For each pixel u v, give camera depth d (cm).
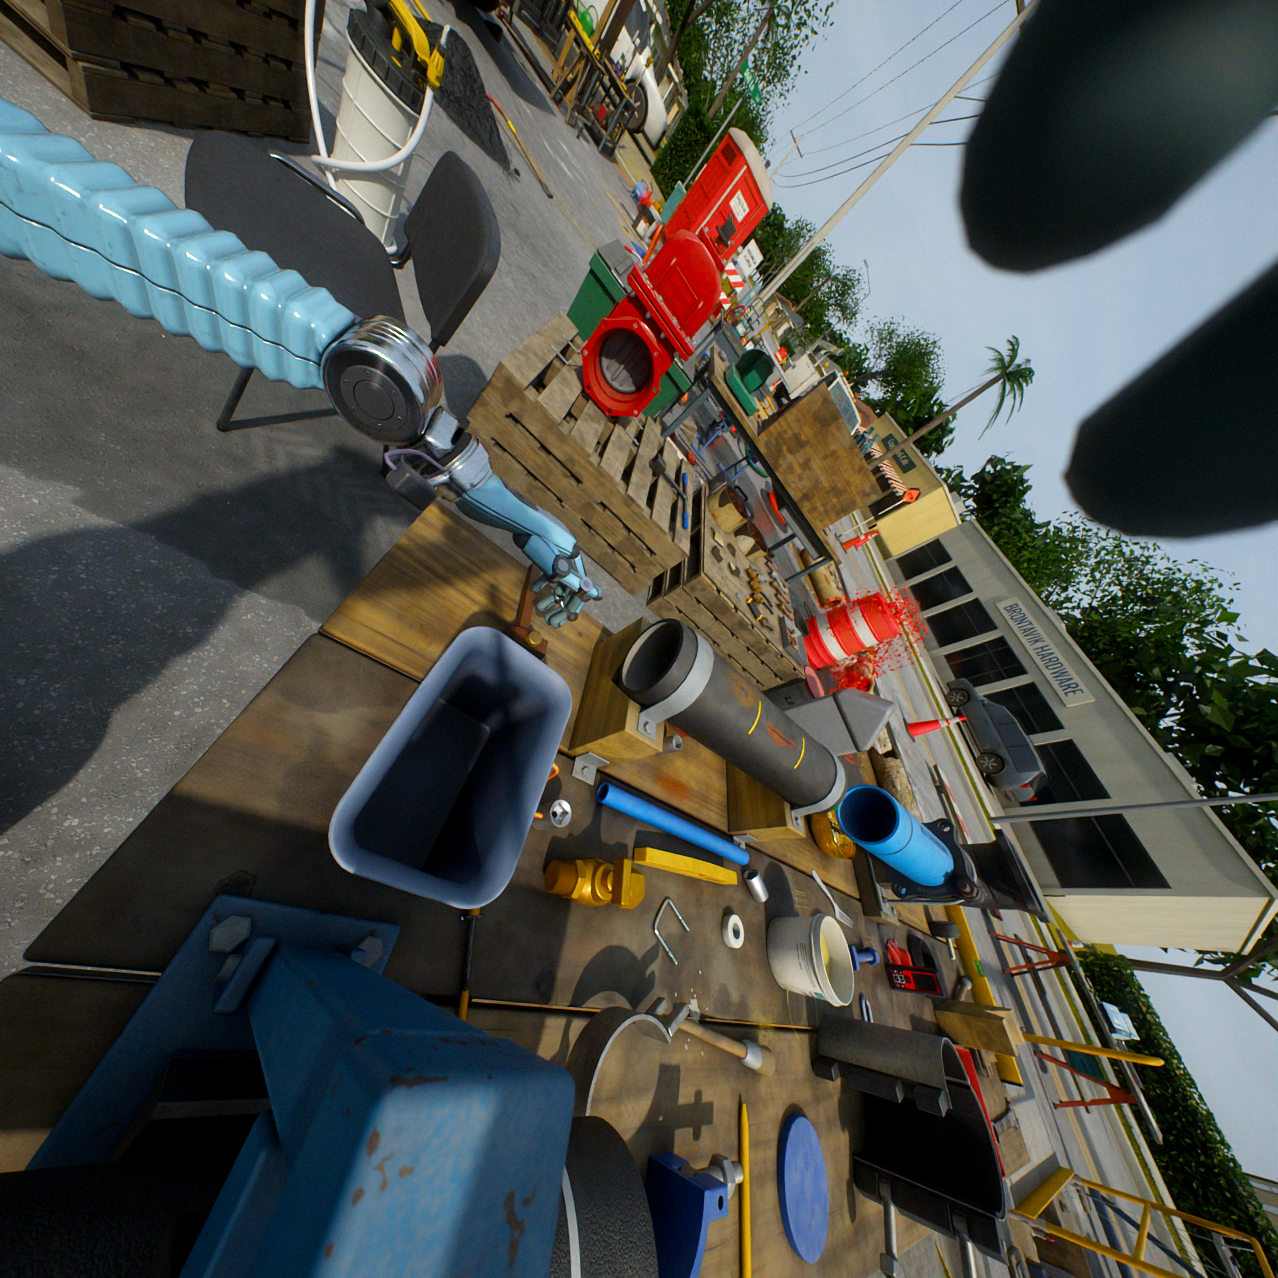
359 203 163.8
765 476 668.4
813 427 239.2
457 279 100.5
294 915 28.0
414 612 45.6
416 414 27.6
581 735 53.0
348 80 141.0
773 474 268.9
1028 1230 275.9
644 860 52.5
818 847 97.3
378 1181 6.6
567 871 42.4
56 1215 13.0
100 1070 20.8
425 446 29.7
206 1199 14.9
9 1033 20.5
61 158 19.5
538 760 35.1
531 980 39.3
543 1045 37.9
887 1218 56.3
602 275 199.1
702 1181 37.6
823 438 243.2
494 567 57.0
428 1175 7.1
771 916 72.3
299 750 33.4
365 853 24.1
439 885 25.8
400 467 24.9
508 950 38.9
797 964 63.0
